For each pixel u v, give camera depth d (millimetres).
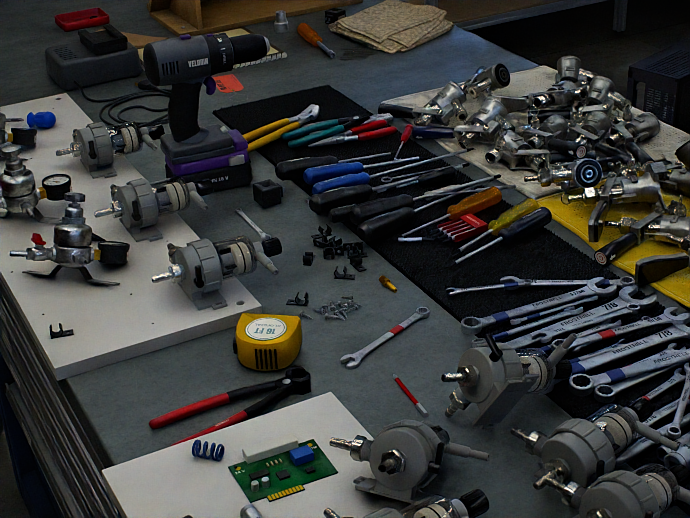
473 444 1295
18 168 1729
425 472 1153
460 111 2018
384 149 1988
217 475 1235
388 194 1836
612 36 5231
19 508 2605
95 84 2318
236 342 1437
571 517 1186
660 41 5151
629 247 1649
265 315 1464
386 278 1596
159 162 1987
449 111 2036
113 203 1695
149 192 1690
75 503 2098
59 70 2283
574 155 1858
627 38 5201
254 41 1806
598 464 1158
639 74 3993
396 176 1888
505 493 1222
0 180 1733
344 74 2324
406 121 2103
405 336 1490
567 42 5181
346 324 1520
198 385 1412
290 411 1329
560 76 2143
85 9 2774
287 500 1197
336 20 2582
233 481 1226
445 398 1371
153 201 1691
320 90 2235
